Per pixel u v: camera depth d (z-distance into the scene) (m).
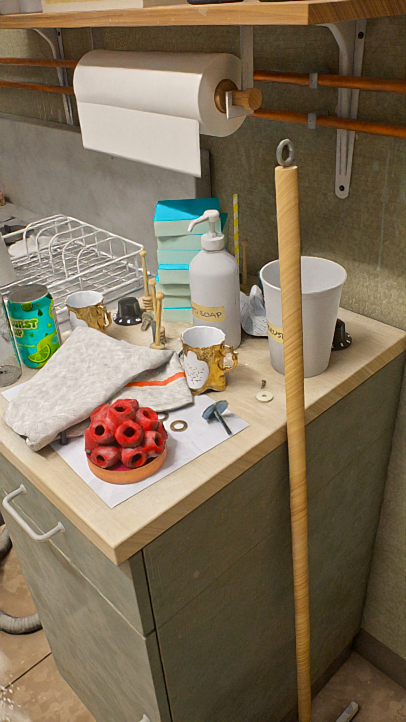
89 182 1.328
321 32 0.813
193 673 0.829
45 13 0.817
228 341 0.880
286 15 0.544
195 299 0.853
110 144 0.890
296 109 0.898
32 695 1.357
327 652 1.241
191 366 0.785
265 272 0.806
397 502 1.092
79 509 0.640
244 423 0.746
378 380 0.896
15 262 1.236
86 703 1.212
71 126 1.338
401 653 1.277
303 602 0.896
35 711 1.325
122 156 0.881
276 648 1.020
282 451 0.766
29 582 1.097
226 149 1.040
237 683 0.957
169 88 0.745
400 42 0.739
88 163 1.299
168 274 0.926
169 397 0.777
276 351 0.818
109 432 0.649
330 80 0.801
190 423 0.753
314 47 0.831
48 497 0.692
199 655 0.820
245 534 0.780
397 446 1.035
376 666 1.364
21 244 1.379
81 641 0.979
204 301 0.843
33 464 0.705
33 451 0.725
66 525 0.744
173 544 0.668
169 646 0.750
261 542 0.822
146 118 0.806
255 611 0.897
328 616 1.153
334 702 1.306
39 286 0.868
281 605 0.961
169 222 0.893
